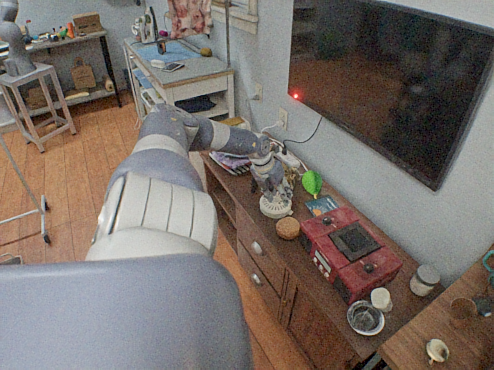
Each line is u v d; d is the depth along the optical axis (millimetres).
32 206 2136
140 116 3211
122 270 145
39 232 1935
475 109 624
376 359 662
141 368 108
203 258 158
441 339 585
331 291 951
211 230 254
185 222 245
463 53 593
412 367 545
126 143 2802
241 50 1721
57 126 3082
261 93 1676
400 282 965
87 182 2358
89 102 3573
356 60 879
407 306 894
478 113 705
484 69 566
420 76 710
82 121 3183
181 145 409
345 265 908
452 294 667
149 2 3202
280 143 1622
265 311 1534
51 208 2121
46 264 152
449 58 626
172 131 434
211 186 1727
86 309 127
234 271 1729
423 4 731
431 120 724
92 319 123
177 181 285
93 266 148
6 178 2409
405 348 577
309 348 1153
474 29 554
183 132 474
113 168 2500
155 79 1761
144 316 126
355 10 811
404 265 1017
